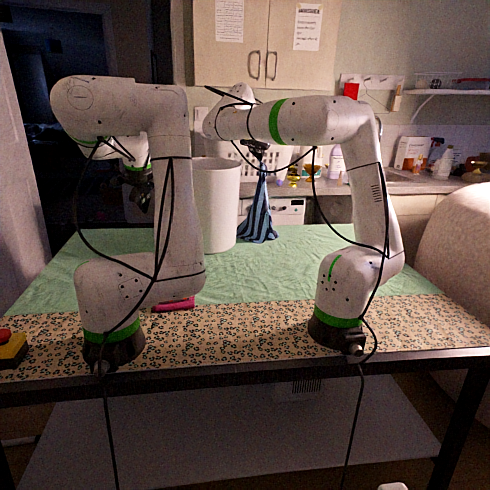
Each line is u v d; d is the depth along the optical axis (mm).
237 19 1784
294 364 855
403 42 2239
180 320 1003
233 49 1834
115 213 4151
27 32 7060
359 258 858
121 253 1411
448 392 1516
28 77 7803
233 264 1347
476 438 1512
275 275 1273
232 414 1302
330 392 1413
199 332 954
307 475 1334
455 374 1403
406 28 2210
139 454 1153
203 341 920
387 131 2450
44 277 1213
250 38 1827
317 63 1926
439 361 907
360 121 912
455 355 907
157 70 4160
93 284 752
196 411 1310
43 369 816
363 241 954
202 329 967
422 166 2448
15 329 949
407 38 2234
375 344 854
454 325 1023
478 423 1581
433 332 988
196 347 897
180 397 1368
